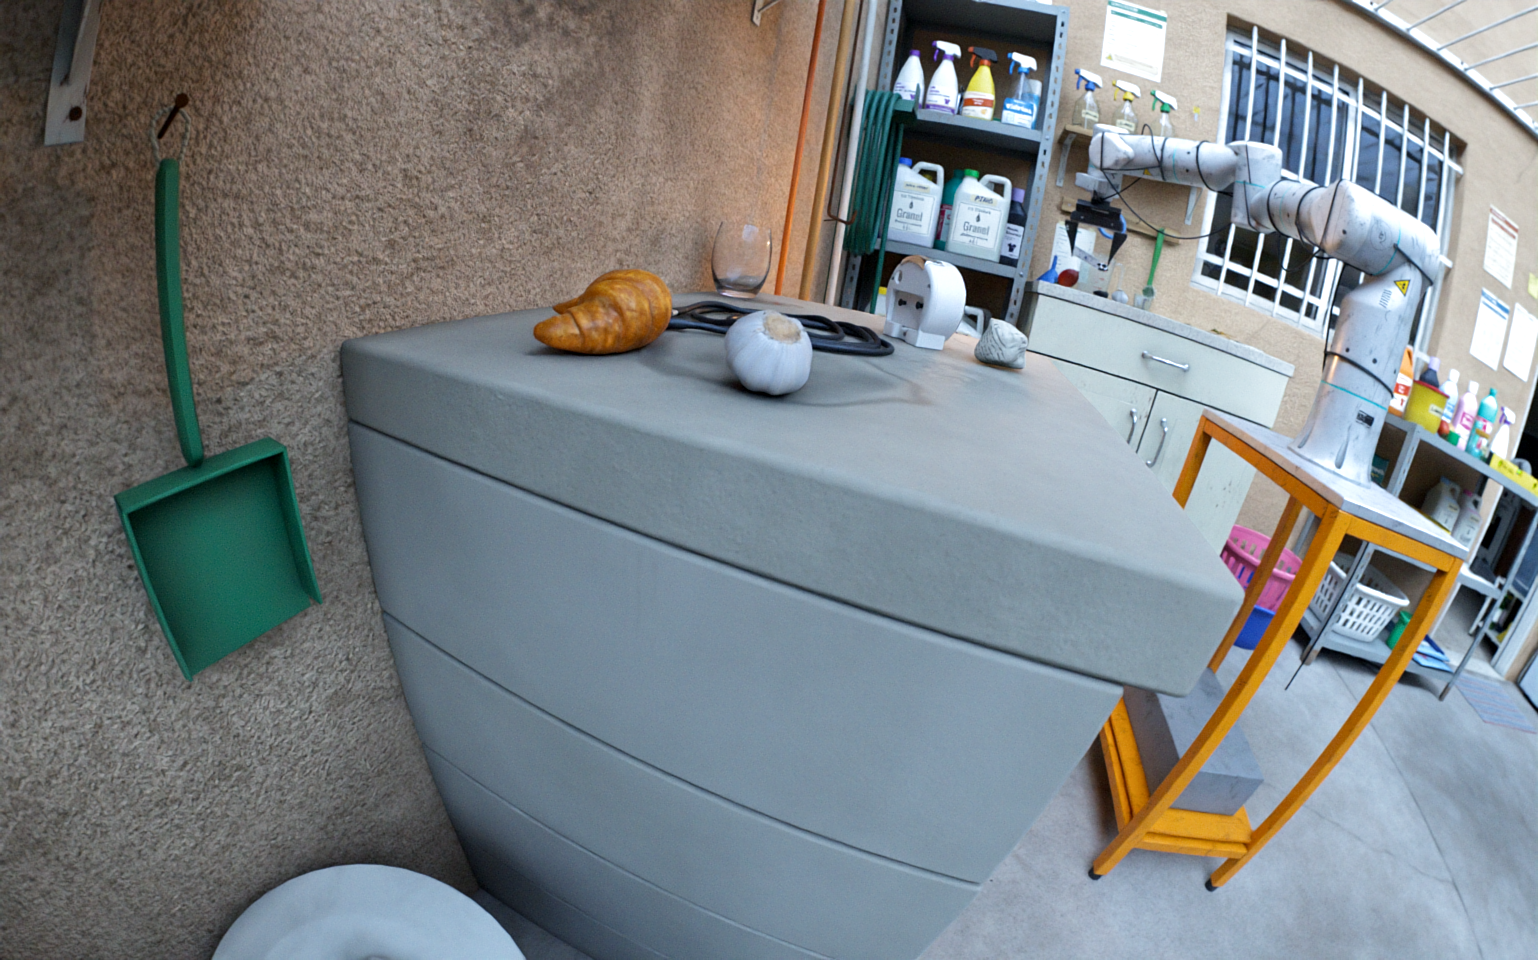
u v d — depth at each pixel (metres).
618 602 0.290
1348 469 0.537
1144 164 0.979
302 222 0.266
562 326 0.323
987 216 1.458
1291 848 0.707
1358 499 0.443
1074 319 1.323
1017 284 1.477
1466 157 0.783
